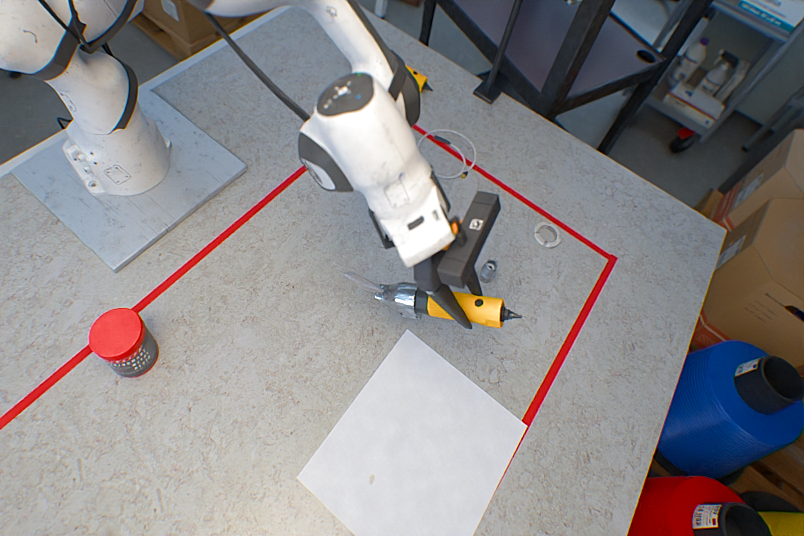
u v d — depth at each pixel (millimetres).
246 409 763
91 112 781
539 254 1009
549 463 783
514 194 1090
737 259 1397
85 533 649
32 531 643
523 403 831
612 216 1096
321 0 511
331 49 1280
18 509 653
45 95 2001
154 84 1124
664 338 941
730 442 1211
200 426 740
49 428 711
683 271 1038
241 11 474
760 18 1825
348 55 583
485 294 938
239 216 956
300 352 825
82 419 723
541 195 1101
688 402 1283
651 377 891
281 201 990
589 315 945
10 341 769
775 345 1388
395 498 724
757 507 1343
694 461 1320
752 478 1399
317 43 1286
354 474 734
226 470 713
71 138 915
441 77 1281
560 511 746
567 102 1370
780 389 1214
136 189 925
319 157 536
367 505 714
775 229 1393
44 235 876
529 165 1148
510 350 881
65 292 824
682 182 2254
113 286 842
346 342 846
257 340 826
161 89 1115
